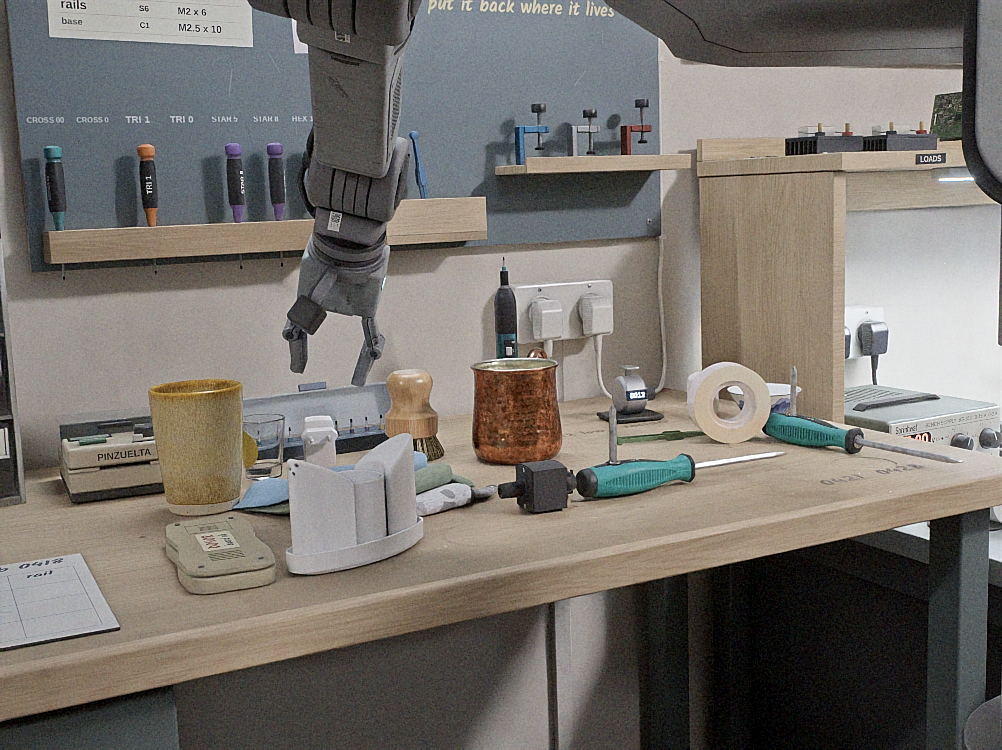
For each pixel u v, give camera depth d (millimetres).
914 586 1360
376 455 937
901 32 340
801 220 1450
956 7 325
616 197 1565
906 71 1798
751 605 1670
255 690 1430
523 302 1491
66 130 1245
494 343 1527
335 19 684
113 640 764
